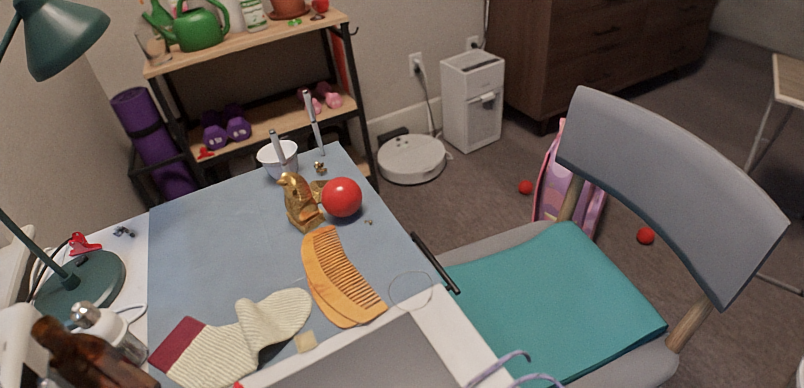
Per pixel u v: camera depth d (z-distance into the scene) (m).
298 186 0.540
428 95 2.052
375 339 0.419
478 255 0.873
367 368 0.394
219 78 1.526
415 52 1.879
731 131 1.898
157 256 0.574
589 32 1.698
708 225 0.542
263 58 1.567
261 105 1.644
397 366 0.393
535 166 1.834
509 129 2.106
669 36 2.004
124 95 1.183
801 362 0.734
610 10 1.686
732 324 1.112
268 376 0.415
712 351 1.059
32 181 0.703
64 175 0.852
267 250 0.563
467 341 0.426
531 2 1.602
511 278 0.803
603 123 0.706
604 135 0.713
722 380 0.987
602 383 0.627
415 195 1.759
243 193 0.676
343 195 0.561
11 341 0.300
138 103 1.162
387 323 0.433
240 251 0.567
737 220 0.489
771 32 2.598
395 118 2.015
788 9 2.404
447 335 0.435
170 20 1.236
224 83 1.546
